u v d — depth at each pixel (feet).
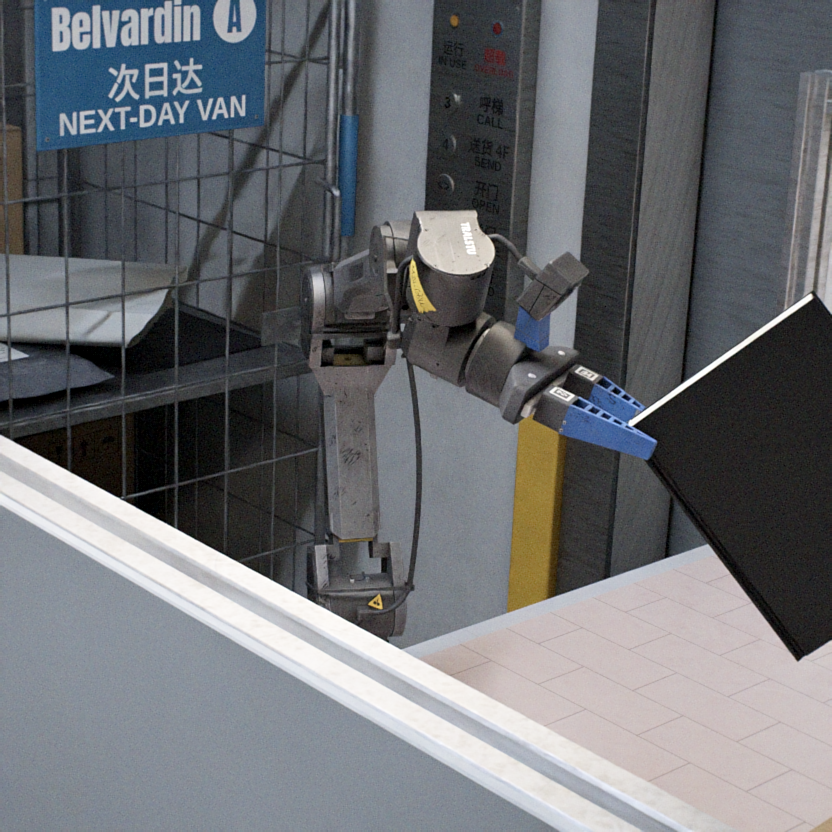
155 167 11.136
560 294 4.642
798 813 5.792
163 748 2.616
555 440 9.040
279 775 2.418
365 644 2.438
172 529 2.765
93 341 9.270
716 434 4.652
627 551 9.124
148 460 11.762
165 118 8.660
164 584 2.584
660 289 8.771
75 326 9.268
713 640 6.914
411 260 4.756
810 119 7.241
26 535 2.794
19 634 2.866
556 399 4.642
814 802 5.858
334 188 9.282
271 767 2.428
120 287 9.533
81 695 2.759
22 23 11.213
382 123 9.646
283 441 10.734
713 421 4.646
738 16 8.469
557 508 9.168
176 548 2.701
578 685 6.533
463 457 9.673
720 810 5.790
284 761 2.404
